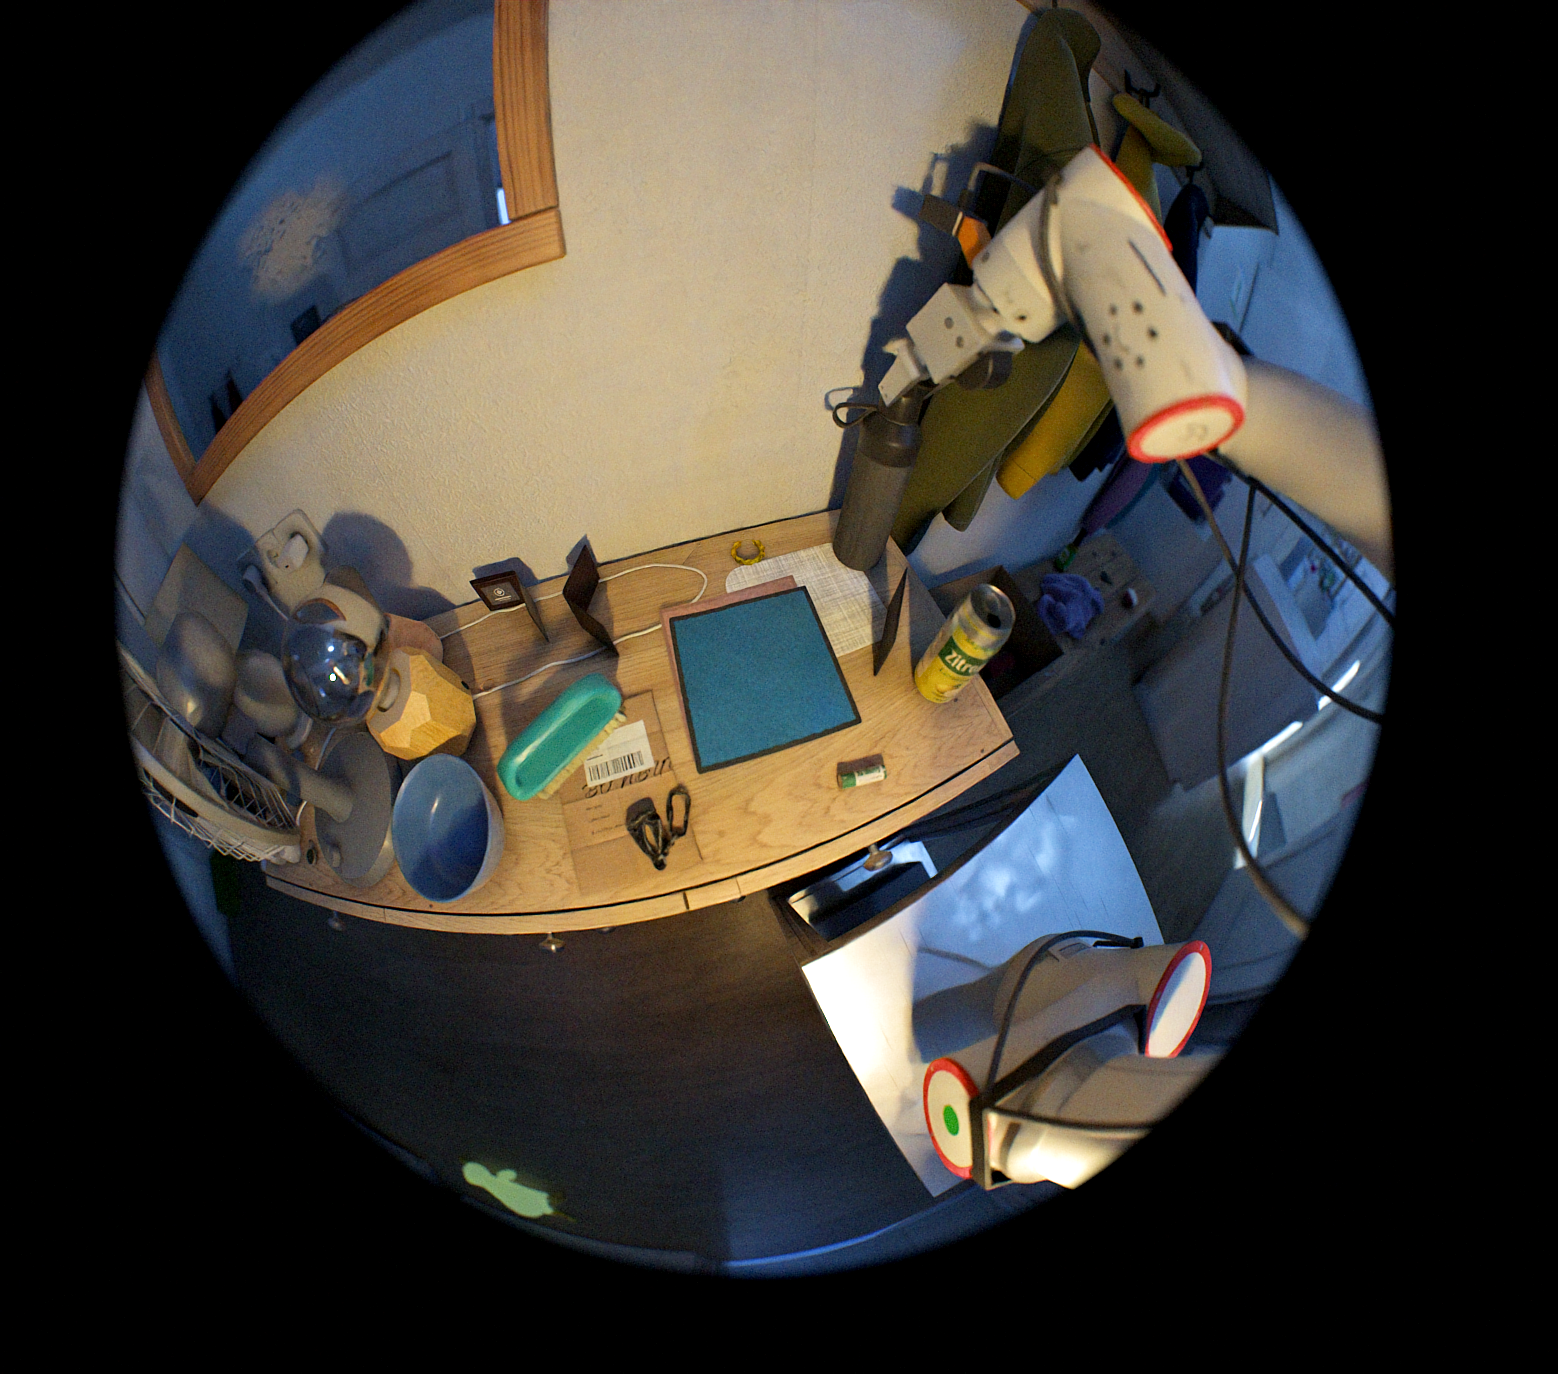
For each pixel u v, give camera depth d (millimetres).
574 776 335
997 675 809
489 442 338
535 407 335
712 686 405
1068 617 849
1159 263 71
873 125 203
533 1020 570
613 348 324
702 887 284
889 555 528
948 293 217
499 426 331
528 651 425
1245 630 588
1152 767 970
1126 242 81
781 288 329
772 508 559
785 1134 387
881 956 268
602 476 426
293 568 243
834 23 106
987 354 229
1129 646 1358
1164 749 971
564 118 144
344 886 192
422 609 448
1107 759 1042
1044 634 743
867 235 300
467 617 452
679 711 389
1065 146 132
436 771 282
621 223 237
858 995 243
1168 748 948
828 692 401
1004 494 739
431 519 364
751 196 250
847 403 384
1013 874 301
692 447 441
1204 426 85
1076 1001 110
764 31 114
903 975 251
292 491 225
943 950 262
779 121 195
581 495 434
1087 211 93
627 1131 356
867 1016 227
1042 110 117
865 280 340
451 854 261
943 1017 212
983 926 271
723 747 364
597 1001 657
